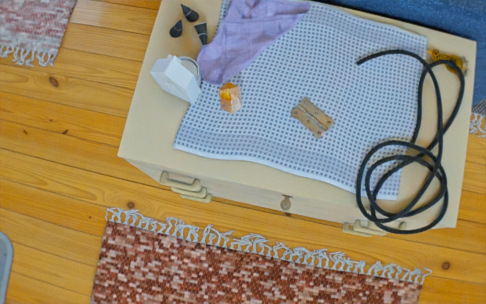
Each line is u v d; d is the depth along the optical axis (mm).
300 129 973
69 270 1482
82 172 1542
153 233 1498
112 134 1565
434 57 991
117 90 1593
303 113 977
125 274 1474
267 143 969
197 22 1022
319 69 998
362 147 967
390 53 995
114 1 1656
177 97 990
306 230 1504
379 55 994
